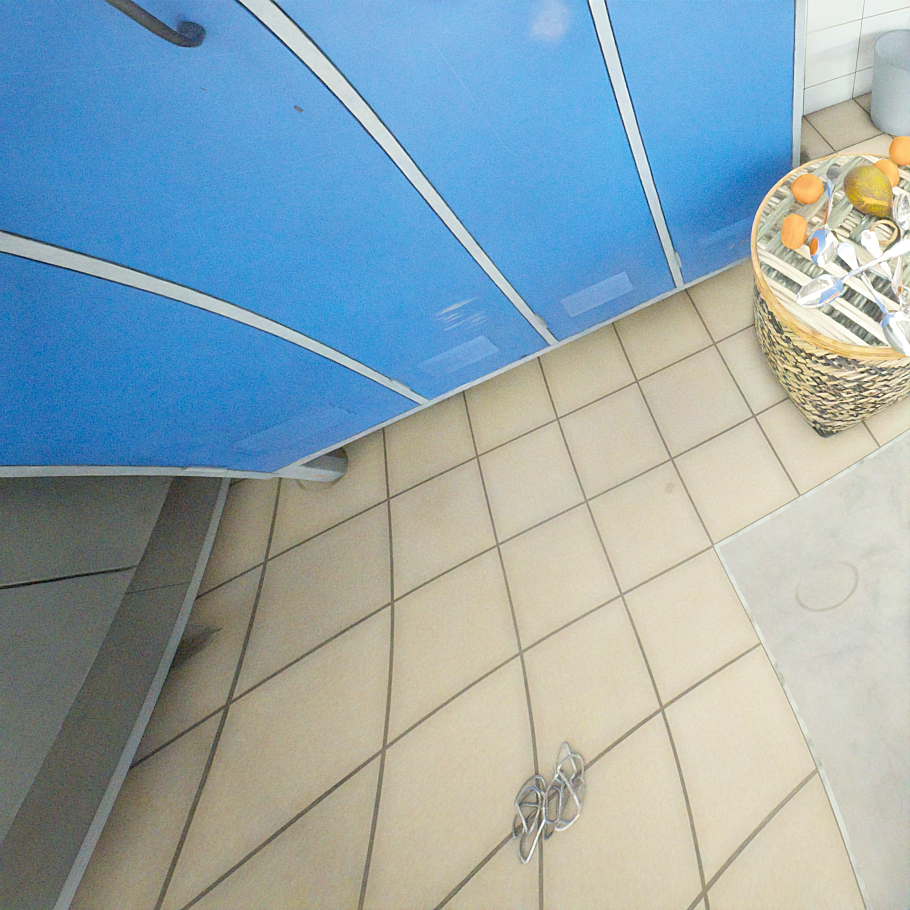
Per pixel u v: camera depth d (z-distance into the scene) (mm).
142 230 480
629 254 933
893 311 731
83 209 452
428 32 480
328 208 550
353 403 809
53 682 666
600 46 617
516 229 743
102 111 410
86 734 722
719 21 670
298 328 645
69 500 723
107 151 429
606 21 584
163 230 487
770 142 912
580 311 973
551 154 682
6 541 675
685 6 626
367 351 742
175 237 496
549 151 677
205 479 912
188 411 658
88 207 452
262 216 519
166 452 692
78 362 550
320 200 539
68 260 476
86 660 689
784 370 922
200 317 568
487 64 540
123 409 614
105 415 610
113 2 347
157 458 693
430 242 668
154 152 440
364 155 531
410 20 462
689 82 722
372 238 610
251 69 427
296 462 843
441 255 695
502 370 977
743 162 914
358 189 555
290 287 596
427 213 633
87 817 709
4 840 663
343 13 430
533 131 640
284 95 451
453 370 887
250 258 545
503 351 935
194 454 718
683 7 626
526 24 532
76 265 481
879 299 749
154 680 778
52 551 697
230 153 464
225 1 391
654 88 697
